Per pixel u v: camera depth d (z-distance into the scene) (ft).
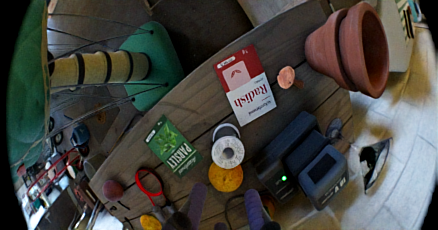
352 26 0.289
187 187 0.990
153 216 1.103
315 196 0.481
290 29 0.716
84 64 0.919
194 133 0.872
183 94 0.805
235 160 0.728
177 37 3.014
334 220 0.659
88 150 3.626
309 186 0.519
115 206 1.092
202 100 0.819
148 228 1.005
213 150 0.707
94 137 3.619
